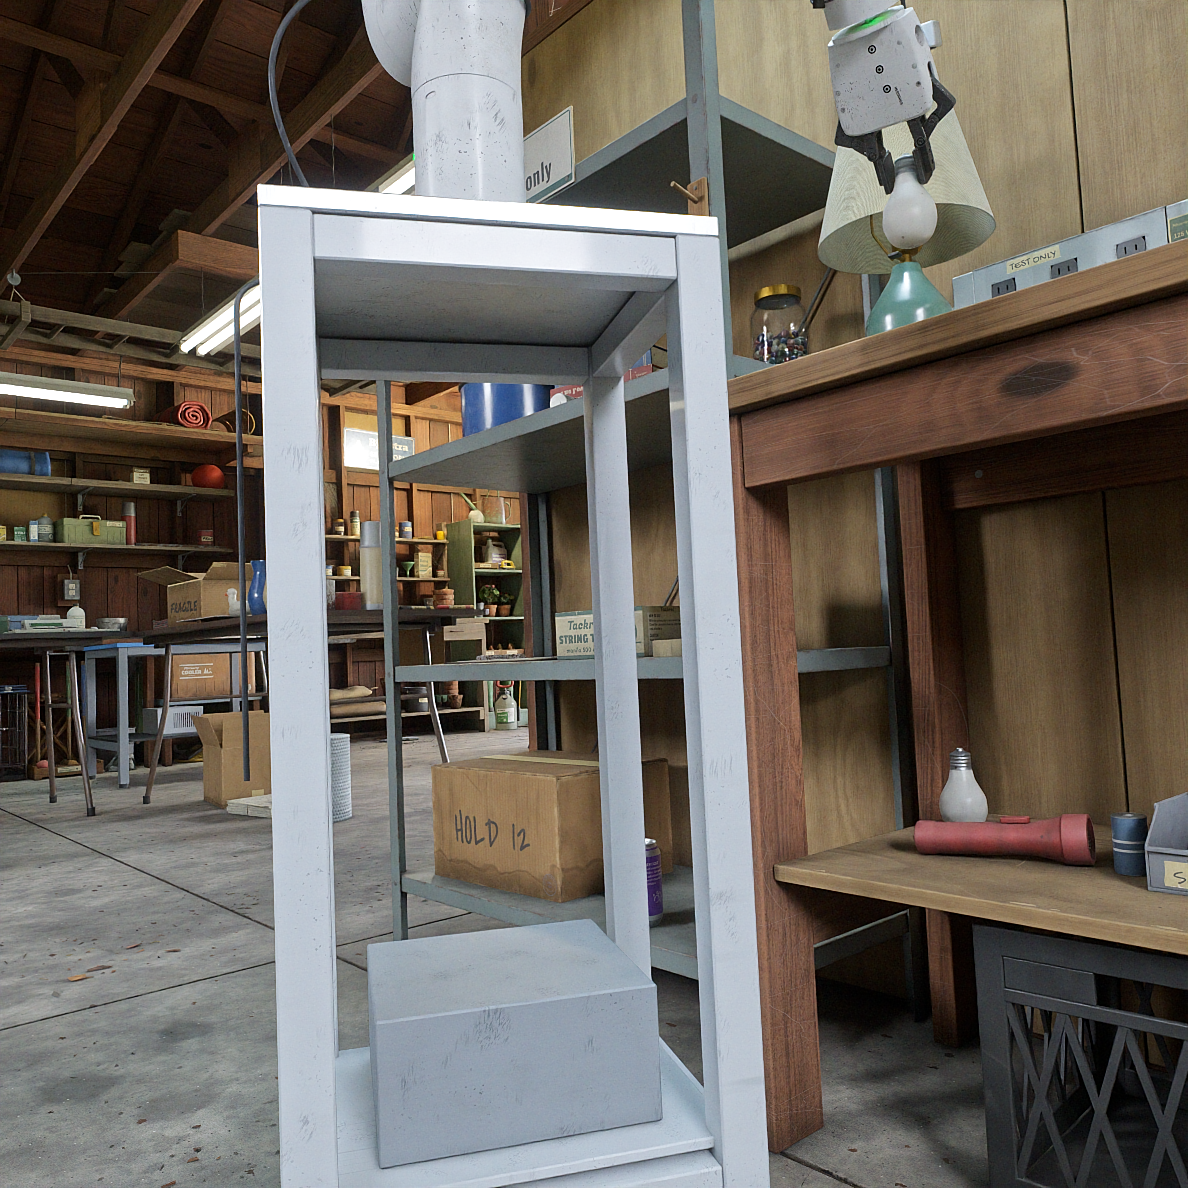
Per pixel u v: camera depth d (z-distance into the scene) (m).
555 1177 0.693
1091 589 1.330
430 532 8.056
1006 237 1.423
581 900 1.645
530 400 1.844
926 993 1.508
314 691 0.649
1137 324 0.835
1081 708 1.338
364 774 5.023
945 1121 1.168
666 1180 0.686
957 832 1.123
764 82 1.760
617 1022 0.735
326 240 0.674
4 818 4.028
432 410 8.052
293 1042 0.630
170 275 5.446
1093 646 1.327
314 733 0.647
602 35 2.091
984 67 1.450
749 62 1.787
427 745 6.539
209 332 4.454
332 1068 0.635
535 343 0.983
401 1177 0.676
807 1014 1.162
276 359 0.658
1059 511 1.363
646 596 1.976
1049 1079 0.949
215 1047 1.496
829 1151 1.111
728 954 0.708
